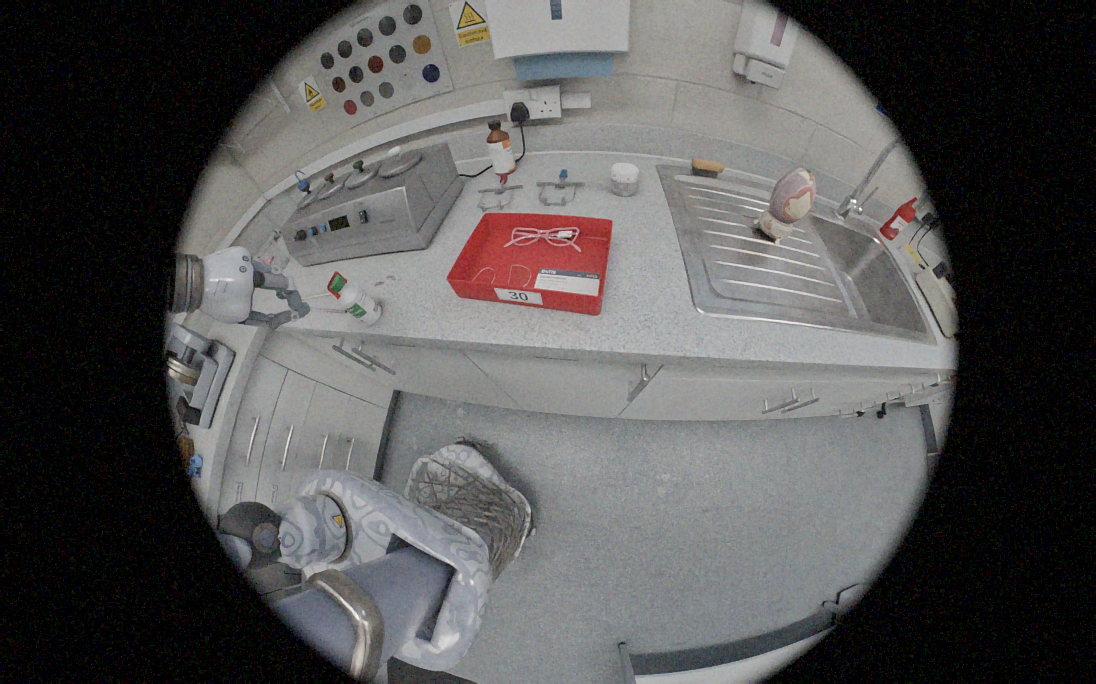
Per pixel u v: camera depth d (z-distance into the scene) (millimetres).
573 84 456
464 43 349
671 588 765
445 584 298
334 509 313
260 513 177
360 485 365
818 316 338
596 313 361
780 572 690
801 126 384
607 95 474
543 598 793
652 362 365
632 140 567
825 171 461
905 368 271
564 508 988
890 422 879
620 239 440
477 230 418
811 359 307
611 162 585
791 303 361
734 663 391
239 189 509
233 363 398
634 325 359
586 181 541
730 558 786
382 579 205
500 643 675
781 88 323
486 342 364
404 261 464
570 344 352
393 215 395
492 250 441
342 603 134
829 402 654
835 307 350
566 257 418
